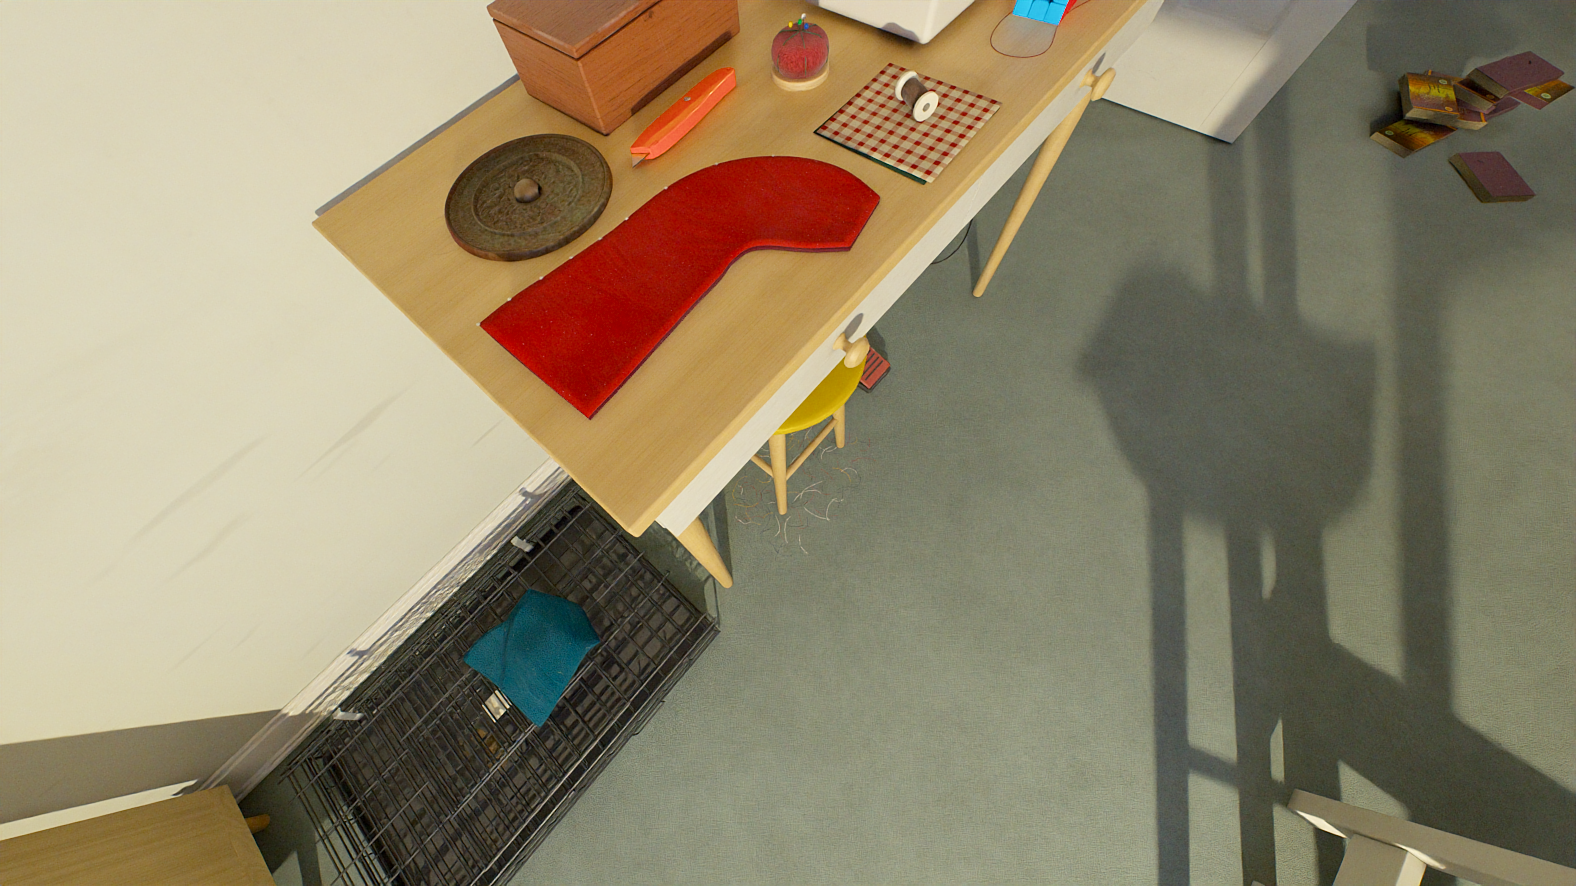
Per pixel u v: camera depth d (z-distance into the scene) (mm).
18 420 455
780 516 1101
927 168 458
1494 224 1225
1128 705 898
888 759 900
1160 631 940
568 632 896
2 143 365
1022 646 952
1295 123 1420
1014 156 574
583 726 955
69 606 575
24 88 358
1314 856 793
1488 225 1226
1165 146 1433
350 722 961
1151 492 1045
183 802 823
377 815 927
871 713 931
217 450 594
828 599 1021
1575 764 807
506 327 407
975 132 471
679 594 988
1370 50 1510
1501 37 1479
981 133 475
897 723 921
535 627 917
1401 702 861
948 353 1226
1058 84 494
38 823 707
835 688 954
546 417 393
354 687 1030
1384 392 1083
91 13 361
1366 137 1375
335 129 501
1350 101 1434
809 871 846
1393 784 819
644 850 880
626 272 439
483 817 910
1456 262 1193
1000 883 816
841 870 842
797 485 1126
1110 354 1183
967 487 1087
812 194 455
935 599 1001
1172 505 1030
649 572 997
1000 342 1225
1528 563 927
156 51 392
